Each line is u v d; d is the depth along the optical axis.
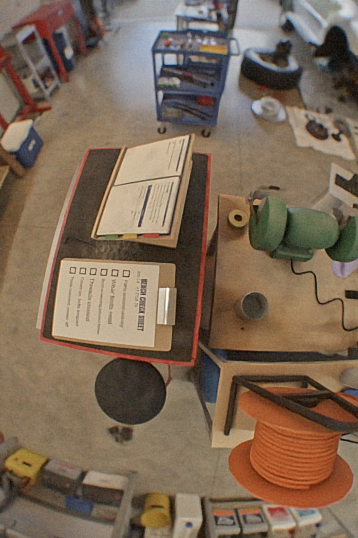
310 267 0.763
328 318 0.717
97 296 0.553
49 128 1.959
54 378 1.401
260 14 2.996
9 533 0.461
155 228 0.482
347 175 0.878
